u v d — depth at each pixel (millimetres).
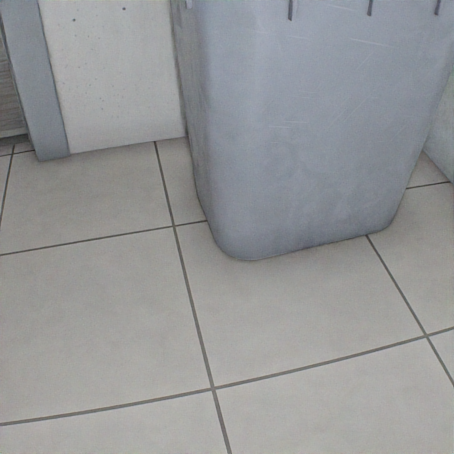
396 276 472
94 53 546
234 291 460
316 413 368
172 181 584
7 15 480
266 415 368
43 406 370
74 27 518
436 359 401
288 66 334
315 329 428
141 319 436
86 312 441
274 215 445
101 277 473
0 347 410
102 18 520
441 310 440
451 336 418
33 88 547
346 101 372
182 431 358
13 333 421
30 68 529
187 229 523
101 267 483
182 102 621
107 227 525
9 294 455
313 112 371
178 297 455
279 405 374
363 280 469
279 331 427
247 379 392
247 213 434
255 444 350
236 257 484
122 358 406
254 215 438
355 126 394
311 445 348
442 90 397
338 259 490
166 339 421
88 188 576
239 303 450
